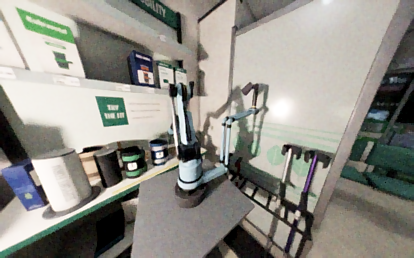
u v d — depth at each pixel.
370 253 0.990
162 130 0.998
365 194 1.653
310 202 0.673
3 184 0.495
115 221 0.693
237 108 0.916
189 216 0.381
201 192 0.431
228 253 0.923
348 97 0.499
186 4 0.969
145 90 0.627
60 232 0.619
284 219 0.626
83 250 0.579
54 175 0.376
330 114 0.546
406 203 1.547
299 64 0.594
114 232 0.641
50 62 0.397
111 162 0.510
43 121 0.524
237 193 0.489
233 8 0.825
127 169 0.568
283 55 0.635
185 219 0.371
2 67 0.334
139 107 0.815
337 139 0.545
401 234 1.163
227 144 0.477
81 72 0.452
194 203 0.410
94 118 0.648
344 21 0.472
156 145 0.675
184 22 0.985
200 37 1.115
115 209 0.790
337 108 0.527
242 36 0.781
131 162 0.560
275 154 0.766
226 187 0.521
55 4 0.453
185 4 0.962
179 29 0.915
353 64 0.475
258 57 0.731
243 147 0.945
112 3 0.622
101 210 0.756
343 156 0.532
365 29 0.443
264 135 0.796
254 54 0.745
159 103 0.927
